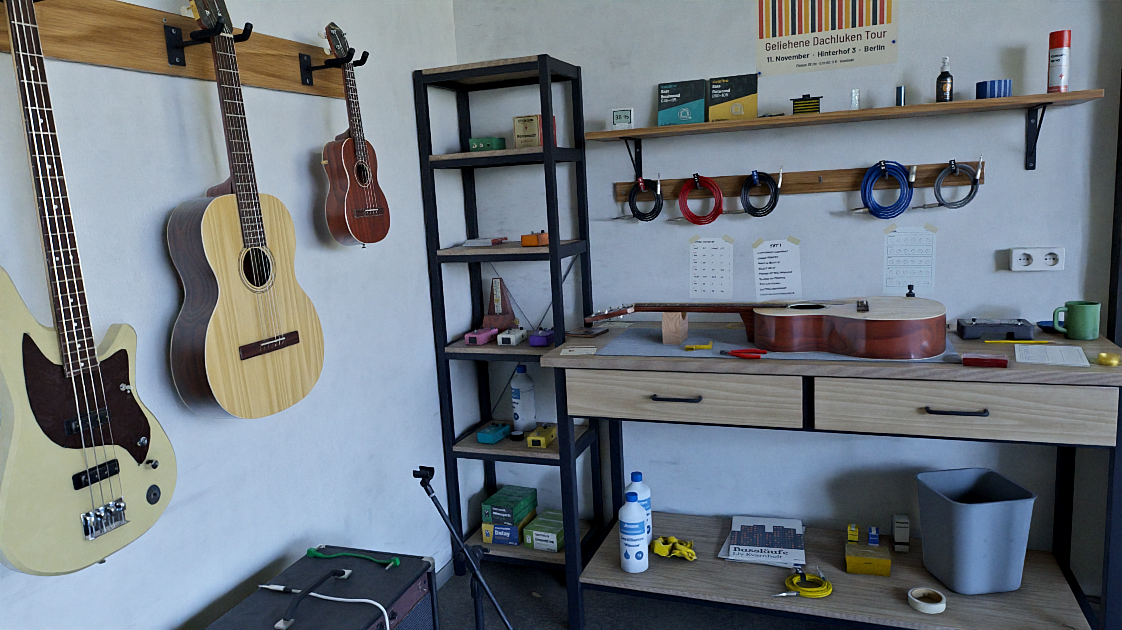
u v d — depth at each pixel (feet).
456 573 9.340
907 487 8.358
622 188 8.884
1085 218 7.362
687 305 7.613
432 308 8.919
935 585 7.298
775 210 8.376
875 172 7.782
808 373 6.575
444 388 8.964
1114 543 6.041
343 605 5.422
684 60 8.460
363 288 7.671
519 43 9.111
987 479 7.637
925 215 7.855
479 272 9.700
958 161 7.668
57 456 4.186
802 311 7.035
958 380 6.167
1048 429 6.023
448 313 9.269
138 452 4.647
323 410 7.104
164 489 4.827
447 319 9.247
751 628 7.904
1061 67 6.892
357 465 7.592
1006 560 7.035
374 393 7.854
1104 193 7.275
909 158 7.821
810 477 8.719
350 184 6.536
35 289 4.610
